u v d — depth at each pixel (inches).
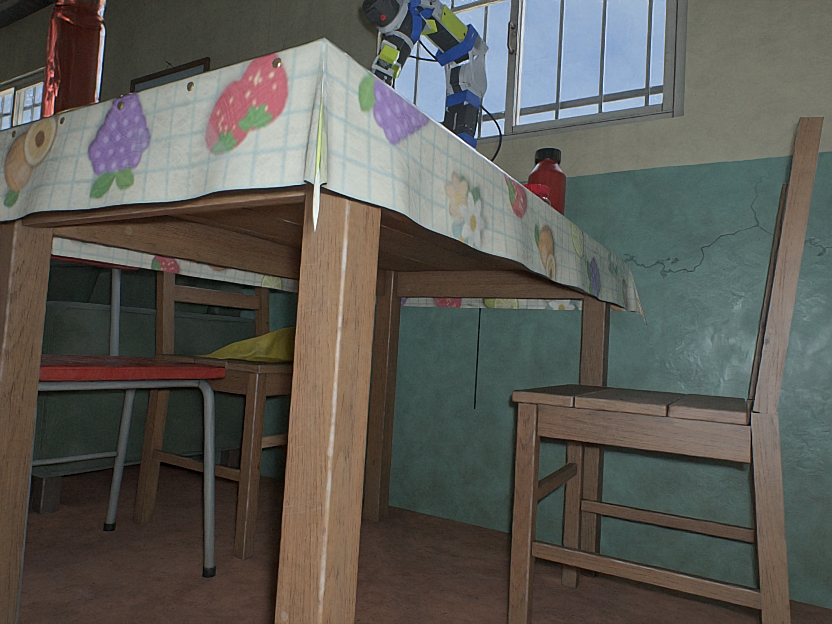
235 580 48.28
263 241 51.23
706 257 56.88
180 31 103.42
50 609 41.49
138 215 28.56
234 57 95.32
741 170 55.89
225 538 57.98
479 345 68.68
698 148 58.03
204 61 97.96
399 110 21.62
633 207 60.79
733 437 33.84
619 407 36.59
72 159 24.58
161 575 48.37
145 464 60.64
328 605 20.44
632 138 61.37
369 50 80.71
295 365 21.55
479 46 48.90
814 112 53.21
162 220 42.65
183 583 47.10
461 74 48.61
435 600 46.73
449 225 25.00
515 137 69.75
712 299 56.35
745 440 33.54
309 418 21.01
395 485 73.00
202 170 20.38
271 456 84.19
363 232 21.68
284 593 20.96
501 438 66.30
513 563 39.24
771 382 32.87
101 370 41.07
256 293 73.95
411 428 72.51
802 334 52.35
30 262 34.17
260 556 53.85
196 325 75.09
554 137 65.88
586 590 50.59
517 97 71.25
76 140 24.72
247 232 48.30
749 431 33.48
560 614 45.63
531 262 33.70
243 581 48.17
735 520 53.88
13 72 135.11
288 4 89.77
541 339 64.76
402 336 74.27
